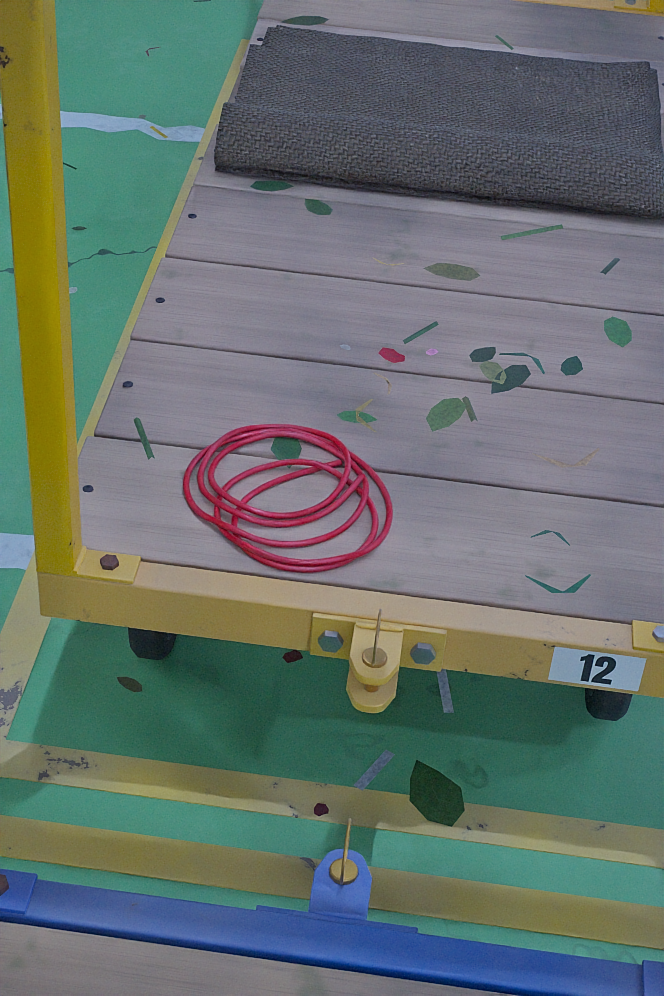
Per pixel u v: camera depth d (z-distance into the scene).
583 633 1.237
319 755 1.399
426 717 1.441
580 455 1.411
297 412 1.434
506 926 1.273
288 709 1.439
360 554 1.281
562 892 1.303
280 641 1.267
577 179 1.721
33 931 1.003
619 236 1.707
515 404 1.464
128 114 2.305
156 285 1.581
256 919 1.018
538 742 1.426
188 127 2.284
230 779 1.371
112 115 2.300
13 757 1.376
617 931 1.276
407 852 1.325
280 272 1.613
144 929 1.008
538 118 1.894
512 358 1.520
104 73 2.403
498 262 1.652
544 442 1.422
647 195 1.721
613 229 1.720
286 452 1.384
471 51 2.031
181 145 2.243
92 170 2.173
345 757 1.399
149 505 1.324
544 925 1.276
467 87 1.949
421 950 1.008
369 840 1.332
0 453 1.694
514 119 1.890
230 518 1.317
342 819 1.345
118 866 1.295
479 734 1.429
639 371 1.516
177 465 1.366
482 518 1.337
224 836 1.326
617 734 1.439
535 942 1.264
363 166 1.732
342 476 1.352
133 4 2.602
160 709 1.430
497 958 1.007
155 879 1.289
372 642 1.223
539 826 1.352
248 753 1.396
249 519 1.306
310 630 1.255
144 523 1.306
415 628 1.234
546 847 1.336
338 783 1.377
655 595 1.276
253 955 1.006
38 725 1.407
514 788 1.384
